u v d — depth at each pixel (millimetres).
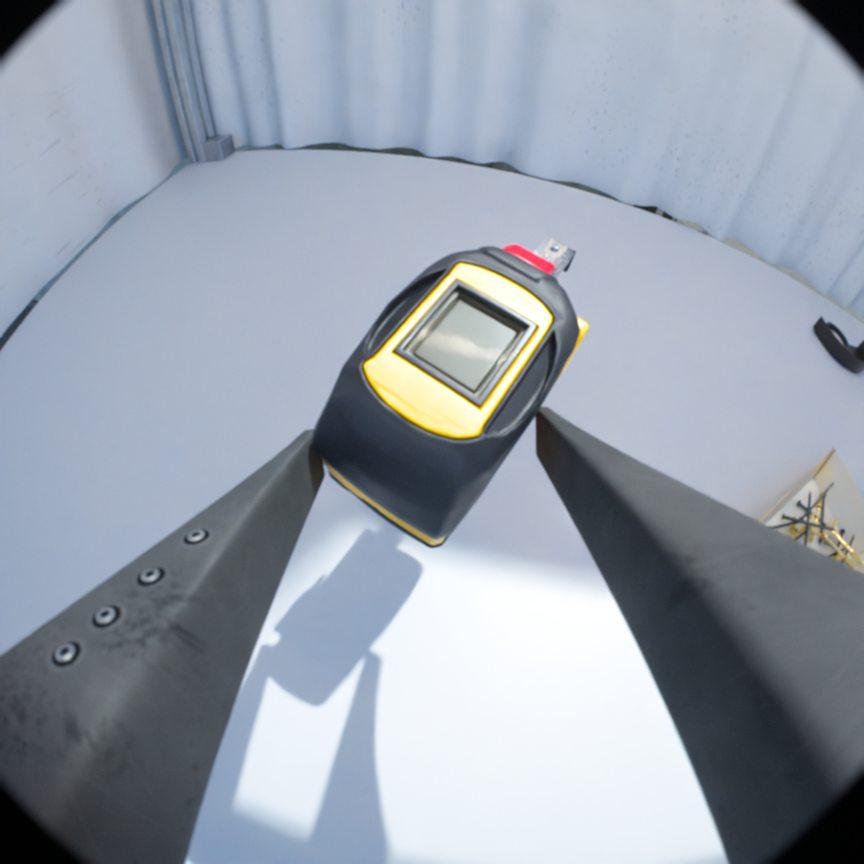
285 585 218
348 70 422
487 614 214
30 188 282
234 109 499
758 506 248
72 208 366
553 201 455
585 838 137
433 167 490
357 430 87
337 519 241
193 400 282
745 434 283
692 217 469
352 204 429
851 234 334
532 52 352
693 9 220
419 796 157
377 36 372
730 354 332
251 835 133
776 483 259
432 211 422
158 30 314
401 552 232
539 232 410
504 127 466
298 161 505
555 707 185
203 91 444
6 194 252
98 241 417
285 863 125
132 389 286
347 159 504
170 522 232
